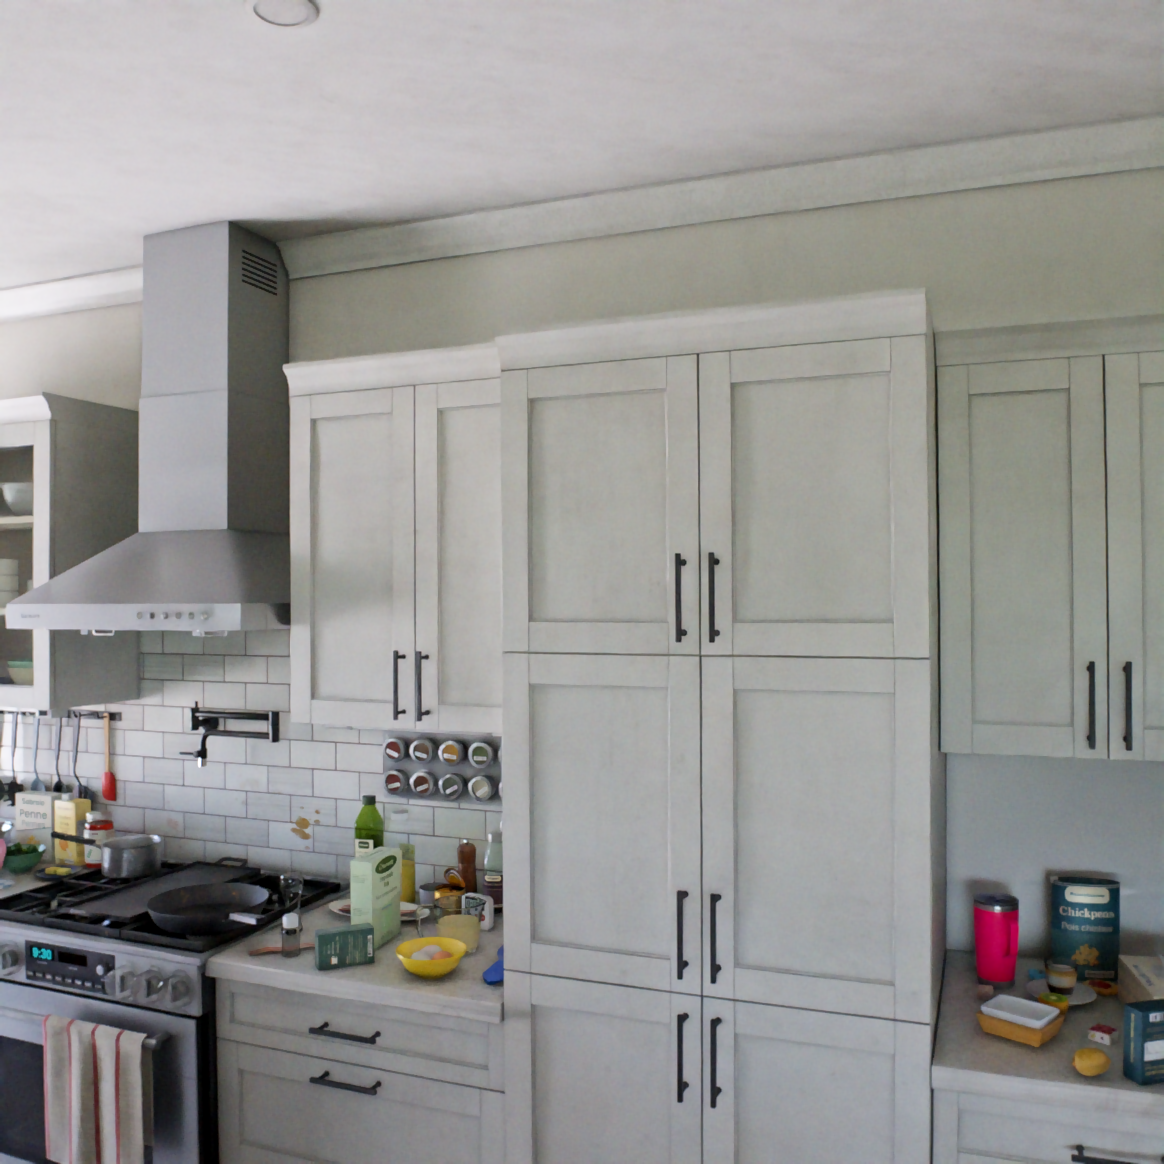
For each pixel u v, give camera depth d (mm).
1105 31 1821
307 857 2951
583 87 2047
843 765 1833
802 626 1853
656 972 1943
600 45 1886
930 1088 1785
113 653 3085
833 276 2449
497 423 2389
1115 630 1922
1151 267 2206
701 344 1926
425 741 2778
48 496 2875
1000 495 2004
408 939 2436
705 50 1905
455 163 2412
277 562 2770
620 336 1970
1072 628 1952
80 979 2407
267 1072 2281
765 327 1874
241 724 3037
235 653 3047
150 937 2381
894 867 1795
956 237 2350
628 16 1789
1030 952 2272
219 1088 2328
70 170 2411
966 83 2024
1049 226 2280
